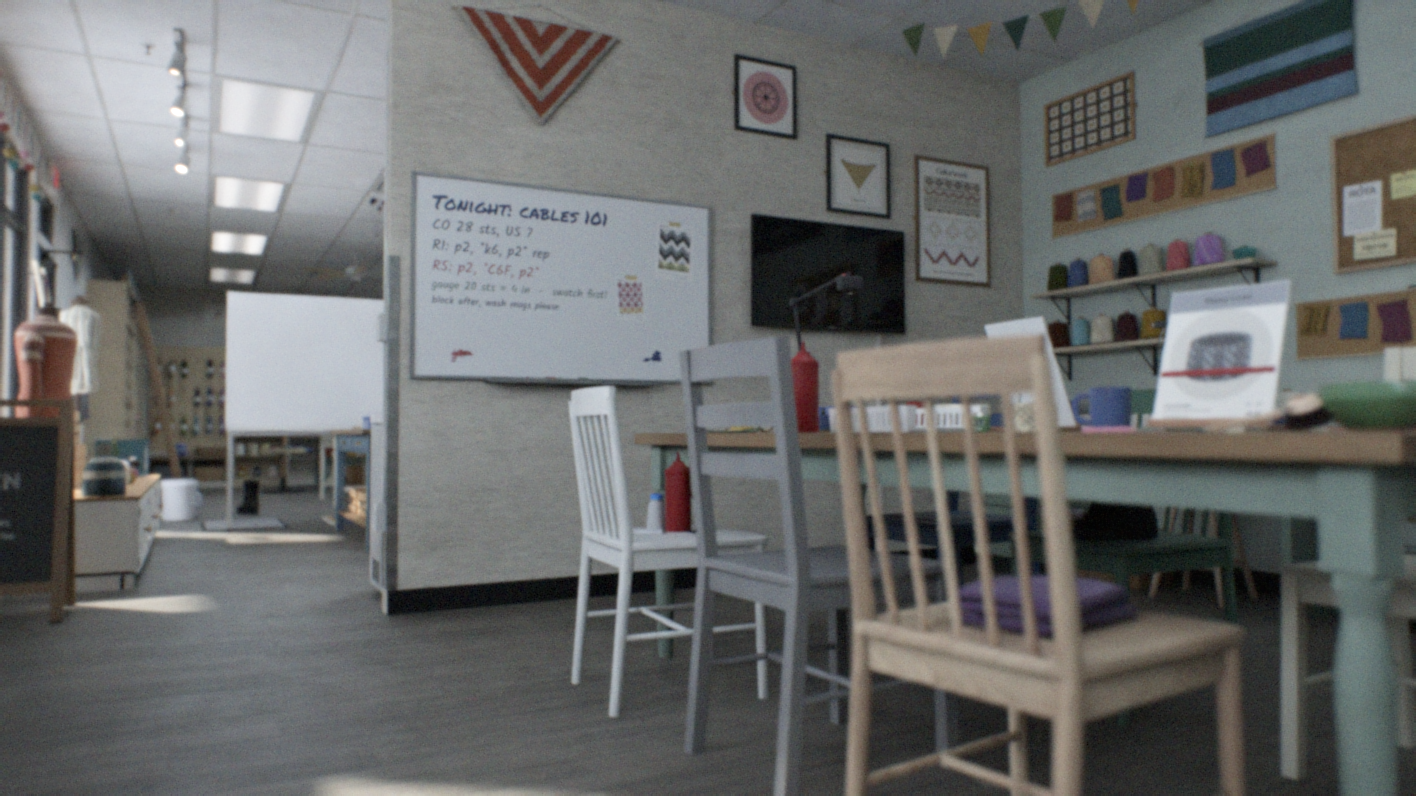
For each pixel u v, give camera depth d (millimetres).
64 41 5129
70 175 7788
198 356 13776
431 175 4125
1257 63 4458
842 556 2305
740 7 4753
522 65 4325
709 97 4796
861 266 5109
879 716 2551
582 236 4443
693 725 2254
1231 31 4575
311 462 14443
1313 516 1352
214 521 8215
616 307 4509
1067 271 5366
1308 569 2064
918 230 5365
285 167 7581
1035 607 1389
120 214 9178
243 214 9200
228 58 5373
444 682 2917
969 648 1348
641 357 4560
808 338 5021
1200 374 1854
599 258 4478
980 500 1322
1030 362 1233
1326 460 1277
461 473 4158
